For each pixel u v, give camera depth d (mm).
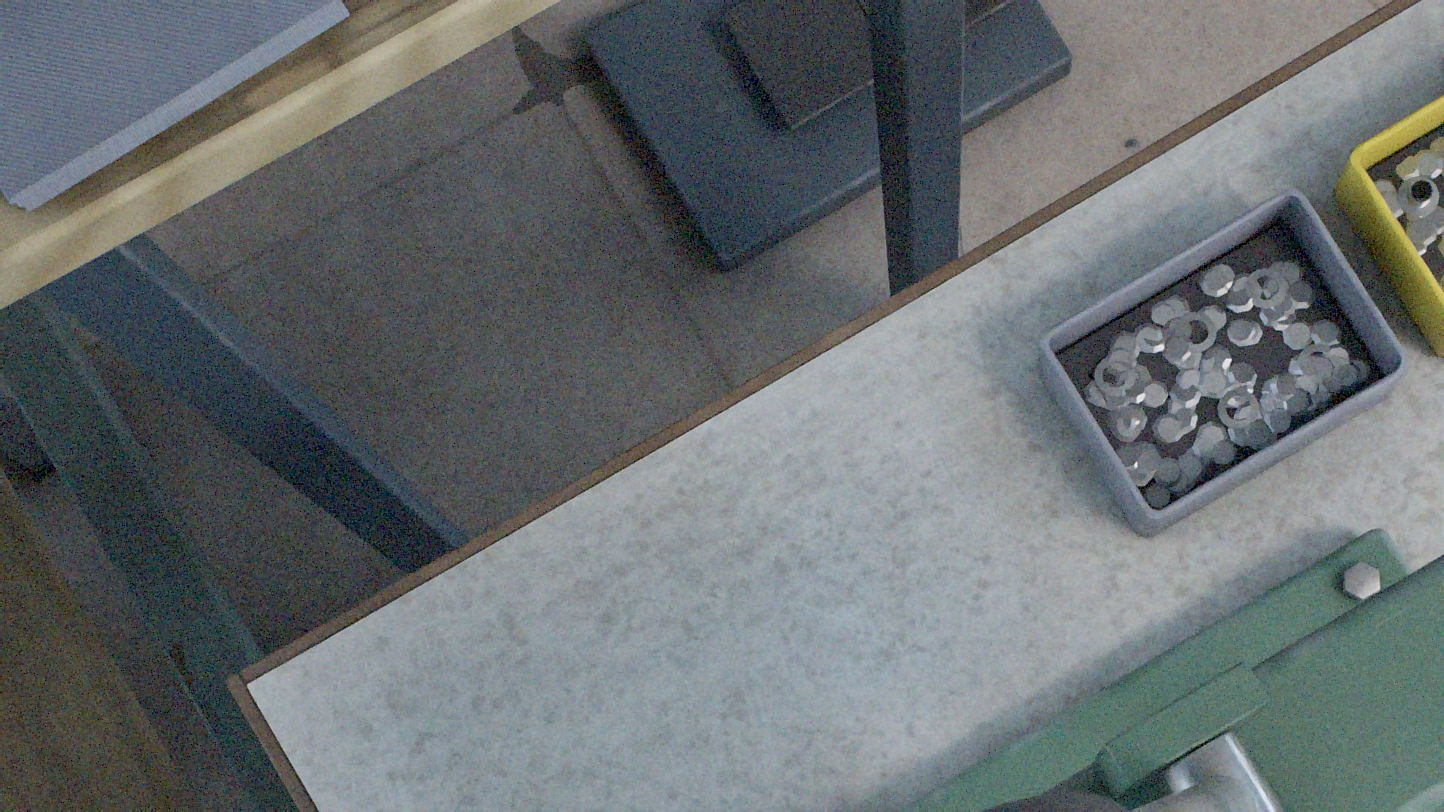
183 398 945
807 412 792
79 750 1293
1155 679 758
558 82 1592
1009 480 789
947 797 753
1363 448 790
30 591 1304
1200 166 803
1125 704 757
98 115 740
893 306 797
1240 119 805
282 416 1018
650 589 785
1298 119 805
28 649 1300
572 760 777
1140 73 1591
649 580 785
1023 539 786
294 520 1554
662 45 1563
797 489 789
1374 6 1596
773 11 1542
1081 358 781
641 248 1577
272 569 1549
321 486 1125
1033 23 1564
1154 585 784
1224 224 800
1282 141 804
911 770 776
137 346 879
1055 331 760
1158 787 550
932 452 790
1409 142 793
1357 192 776
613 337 1569
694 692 780
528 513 789
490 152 1585
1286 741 551
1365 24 809
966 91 1558
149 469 1235
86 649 1300
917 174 1186
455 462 1558
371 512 1200
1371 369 780
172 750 1534
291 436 1045
